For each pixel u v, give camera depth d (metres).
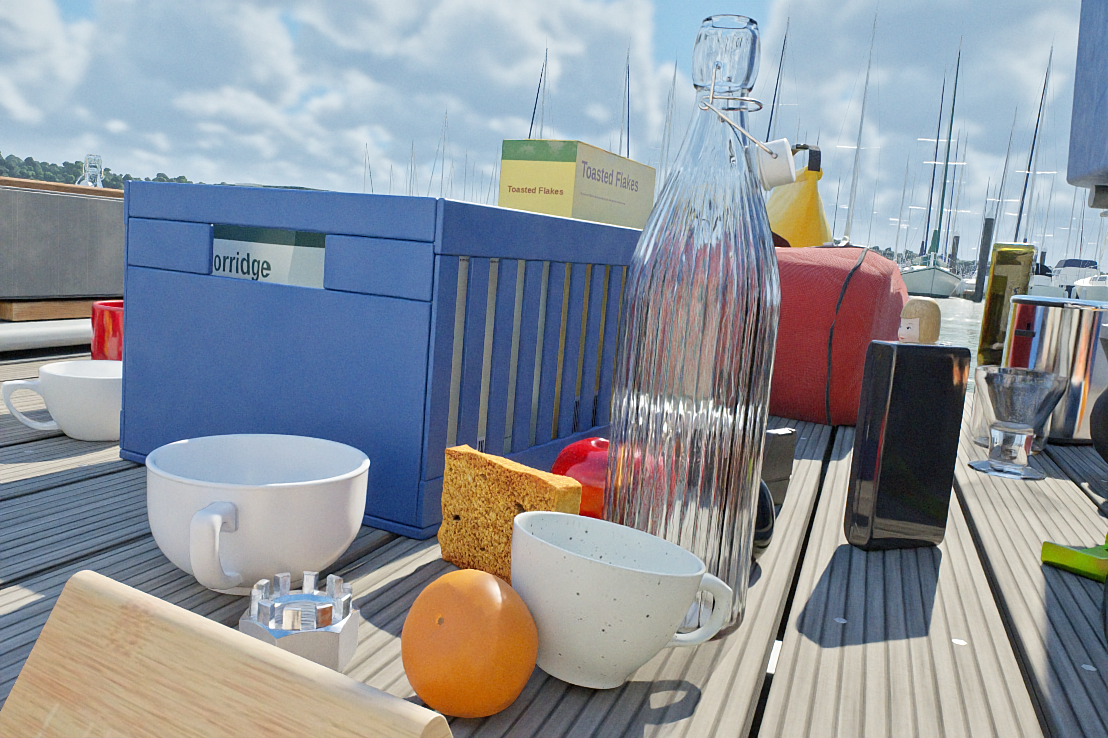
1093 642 0.502
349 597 0.398
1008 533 0.712
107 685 0.269
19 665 0.377
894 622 0.507
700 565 0.405
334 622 0.391
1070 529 0.740
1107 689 0.443
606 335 0.791
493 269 0.640
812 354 1.120
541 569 0.375
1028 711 0.413
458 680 0.343
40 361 1.135
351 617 0.401
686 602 0.384
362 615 0.456
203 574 0.413
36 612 0.428
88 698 0.270
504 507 0.502
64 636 0.285
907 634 0.491
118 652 0.273
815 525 0.690
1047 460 1.037
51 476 0.652
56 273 1.186
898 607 0.530
